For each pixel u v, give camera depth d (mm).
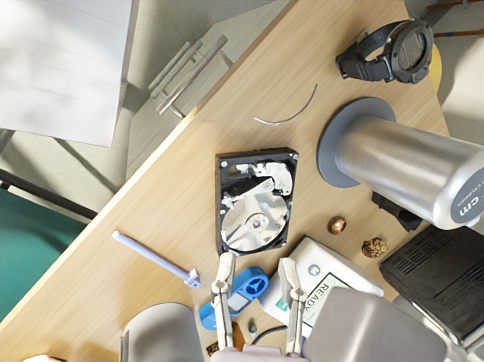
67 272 316
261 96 303
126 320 379
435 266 473
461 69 882
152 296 376
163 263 346
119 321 375
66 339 358
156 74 917
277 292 404
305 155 359
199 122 292
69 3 268
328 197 407
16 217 516
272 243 379
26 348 343
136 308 375
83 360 384
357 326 65
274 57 289
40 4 262
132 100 926
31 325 331
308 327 418
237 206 330
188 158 305
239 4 909
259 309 470
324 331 75
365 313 66
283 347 551
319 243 416
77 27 278
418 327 66
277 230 370
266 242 373
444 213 242
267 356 133
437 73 751
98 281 336
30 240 544
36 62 279
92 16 279
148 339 338
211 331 452
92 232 305
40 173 928
